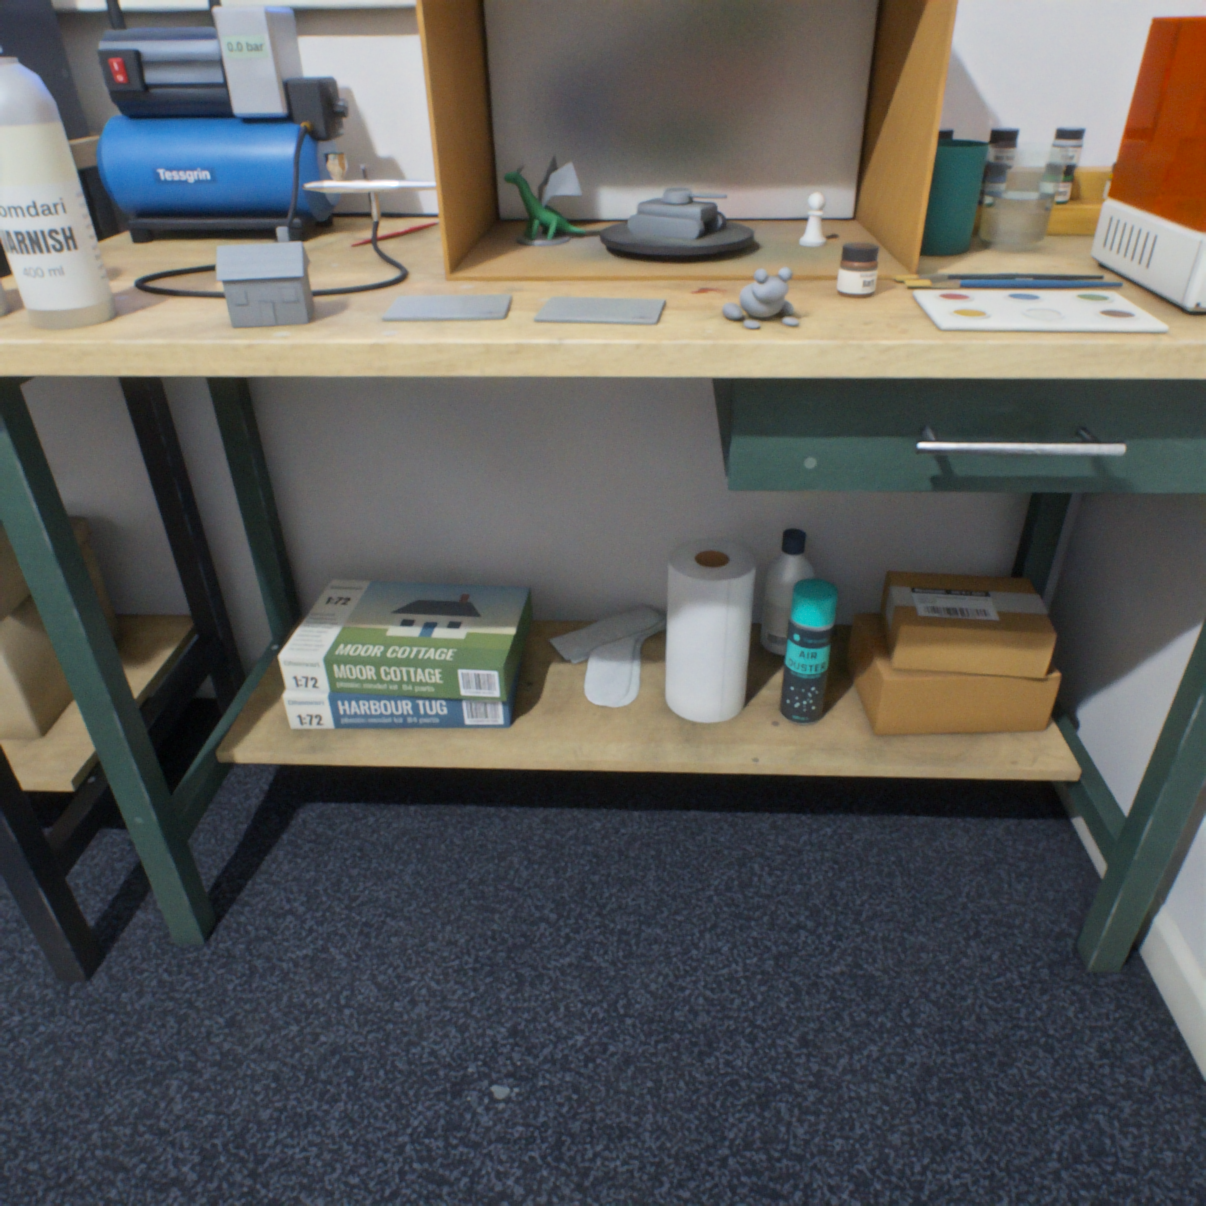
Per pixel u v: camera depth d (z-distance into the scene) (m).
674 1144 0.967
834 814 1.369
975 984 1.124
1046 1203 0.914
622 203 1.083
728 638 1.175
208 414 1.357
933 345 0.686
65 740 1.232
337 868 1.293
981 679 1.172
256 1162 0.957
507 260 0.918
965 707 1.195
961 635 1.144
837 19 0.977
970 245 0.977
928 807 1.379
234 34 0.945
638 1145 0.967
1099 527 1.308
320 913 1.227
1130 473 0.786
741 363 0.700
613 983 1.131
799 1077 1.027
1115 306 0.737
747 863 1.291
